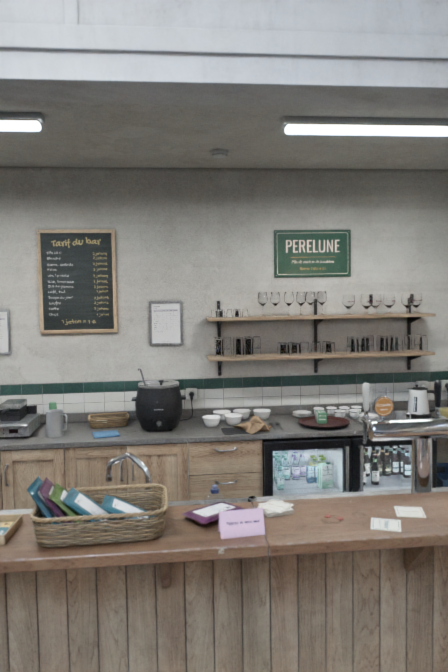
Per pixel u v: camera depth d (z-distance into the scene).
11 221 4.090
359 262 4.366
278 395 4.361
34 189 4.092
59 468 3.648
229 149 3.676
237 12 1.721
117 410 4.245
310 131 3.040
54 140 3.399
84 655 1.849
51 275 4.124
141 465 2.035
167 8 1.700
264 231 4.278
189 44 1.700
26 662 1.832
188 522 1.865
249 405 4.343
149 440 3.684
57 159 3.865
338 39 1.743
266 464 3.737
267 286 4.306
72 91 1.781
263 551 1.690
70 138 3.362
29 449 3.630
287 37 1.727
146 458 3.708
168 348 4.261
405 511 1.924
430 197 4.390
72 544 1.691
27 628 1.825
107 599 1.845
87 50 1.682
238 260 4.272
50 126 3.122
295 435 3.780
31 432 3.813
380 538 1.726
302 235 4.298
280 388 4.359
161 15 1.700
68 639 1.845
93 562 1.641
